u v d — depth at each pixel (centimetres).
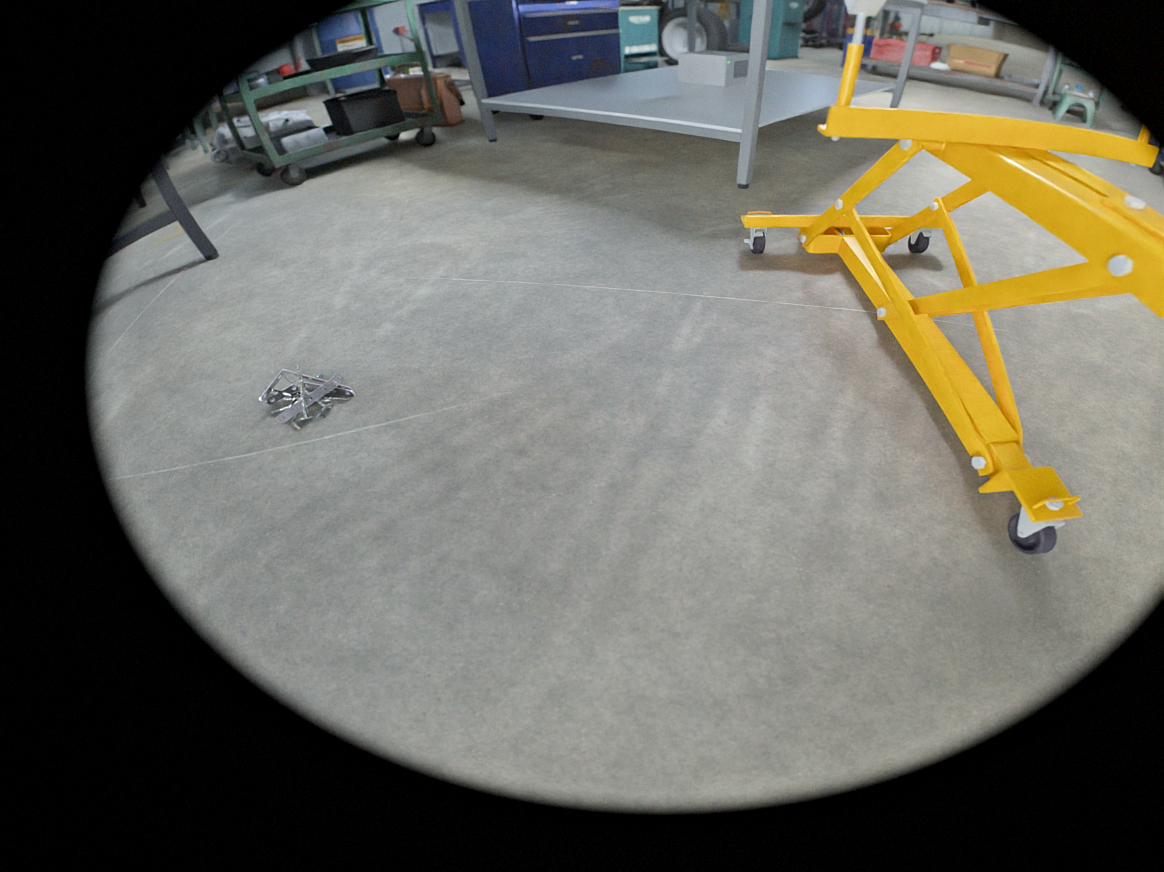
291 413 77.9
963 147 59.5
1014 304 65.4
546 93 194.2
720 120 149.6
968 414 68.4
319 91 387.2
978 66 333.2
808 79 225.0
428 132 200.6
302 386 77.6
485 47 211.3
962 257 83.2
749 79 126.6
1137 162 57.0
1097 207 41.4
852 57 49.1
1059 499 52.9
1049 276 49.1
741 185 155.5
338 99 176.3
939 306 72.4
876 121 54.6
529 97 188.0
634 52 346.9
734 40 486.9
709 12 326.4
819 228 104.1
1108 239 39.8
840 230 119.3
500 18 192.8
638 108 164.9
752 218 112.2
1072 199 43.4
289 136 165.5
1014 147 57.5
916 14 188.1
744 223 114.5
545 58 213.2
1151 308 36.1
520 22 192.0
